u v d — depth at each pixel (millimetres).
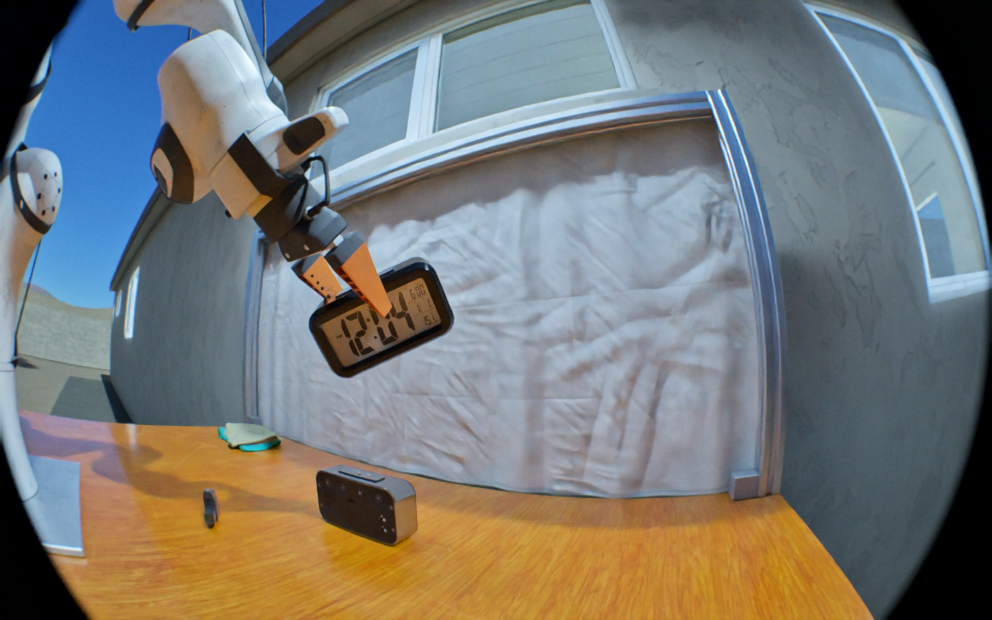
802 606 105
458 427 617
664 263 505
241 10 217
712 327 452
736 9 585
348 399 746
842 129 450
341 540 331
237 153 204
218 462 507
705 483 415
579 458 519
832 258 468
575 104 764
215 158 202
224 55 175
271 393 913
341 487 370
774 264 381
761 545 224
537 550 333
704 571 221
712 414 432
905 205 348
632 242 527
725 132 430
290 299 910
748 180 416
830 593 96
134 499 233
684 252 490
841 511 357
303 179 265
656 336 496
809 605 101
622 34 733
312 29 1156
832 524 361
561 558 309
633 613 191
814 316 481
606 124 535
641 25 712
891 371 355
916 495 212
